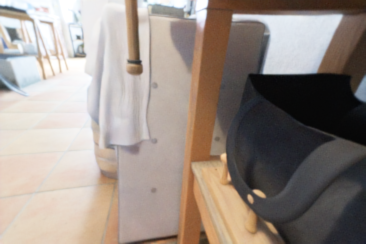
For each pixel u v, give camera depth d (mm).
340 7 393
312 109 458
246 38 583
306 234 260
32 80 2428
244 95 408
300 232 269
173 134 614
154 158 622
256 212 267
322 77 445
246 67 605
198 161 486
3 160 1093
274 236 299
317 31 708
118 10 500
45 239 711
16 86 2205
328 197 245
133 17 325
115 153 888
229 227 308
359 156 182
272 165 327
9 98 1955
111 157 898
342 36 459
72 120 1584
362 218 216
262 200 254
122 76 532
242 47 587
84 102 2002
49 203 840
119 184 623
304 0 375
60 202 844
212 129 456
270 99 428
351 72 458
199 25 391
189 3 2224
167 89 574
